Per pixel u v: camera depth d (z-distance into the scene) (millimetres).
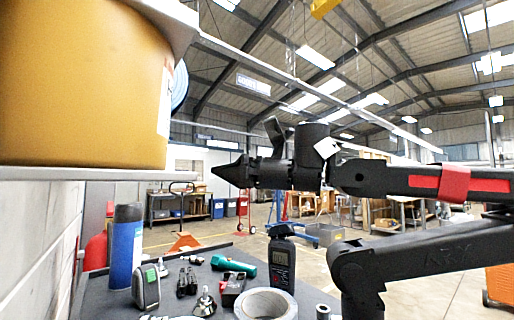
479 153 11291
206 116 10469
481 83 9053
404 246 281
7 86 97
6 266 213
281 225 451
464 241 266
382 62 8195
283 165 328
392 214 5482
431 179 282
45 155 98
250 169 291
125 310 389
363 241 320
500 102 7677
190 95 9236
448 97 11585
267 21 5530
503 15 5543
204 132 10359
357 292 273
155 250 3509
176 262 622
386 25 6285
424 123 13497
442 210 5465
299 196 6570
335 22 6152
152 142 138
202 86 8664
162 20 134
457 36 6517
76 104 105
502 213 297
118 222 474
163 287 474
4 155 95
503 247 257
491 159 3303
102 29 113
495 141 10956
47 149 98
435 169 281
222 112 11091
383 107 12445
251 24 5695
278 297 367
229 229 5074
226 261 562
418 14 5487
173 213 5692
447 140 12503
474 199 270
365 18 6114
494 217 287
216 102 10041
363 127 15774
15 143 96
